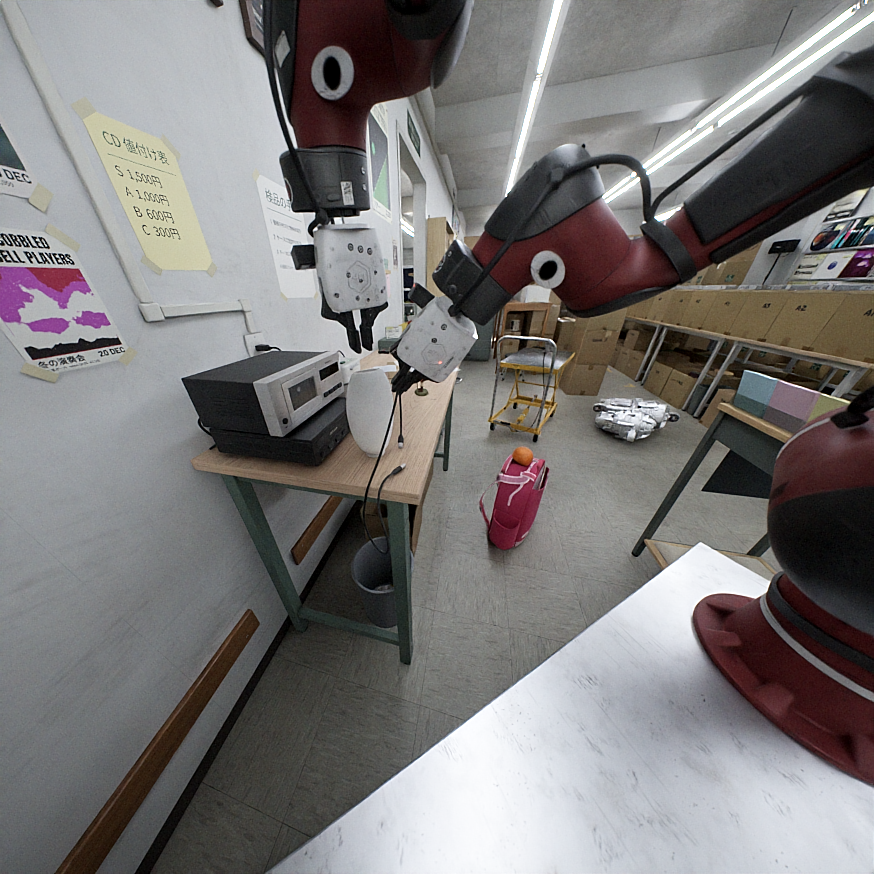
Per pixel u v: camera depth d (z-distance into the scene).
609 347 2.892
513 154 2.763
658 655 0.384
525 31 1.819
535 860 0.250
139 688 0.562
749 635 0.363
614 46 1.957
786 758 0.299
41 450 0.399
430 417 0.768
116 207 0.452
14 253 0.358
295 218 0.870
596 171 0.261
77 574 0.451
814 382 2.410
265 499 0.868
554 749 0.309
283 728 0.820
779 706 0.323
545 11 1.336
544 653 0.969
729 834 0.259
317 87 0.263
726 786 0.283
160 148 0.502
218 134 0.605
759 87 1.864
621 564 1.266
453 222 4.697
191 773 0.703
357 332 0.437
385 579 1.203
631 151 3.532
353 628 0.926
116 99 0.439
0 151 0.341
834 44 1.538
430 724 0.819
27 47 0.347
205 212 0.594
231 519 0.746
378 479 0.522
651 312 3.369
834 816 0.266
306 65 0.256
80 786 0.483
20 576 0.392
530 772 0.295
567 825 0.266
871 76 0.180
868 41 1.879
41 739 0.430
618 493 1.694
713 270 4.261
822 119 0.198
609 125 2.472
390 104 1.523
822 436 0.234
